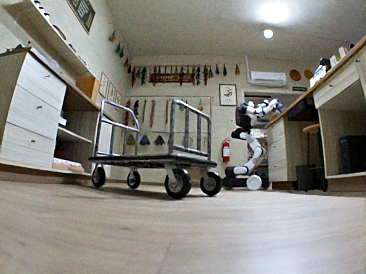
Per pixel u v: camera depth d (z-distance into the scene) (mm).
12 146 1040
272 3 3211
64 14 2183
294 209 687
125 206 774
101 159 1717
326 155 1446
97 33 3163
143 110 4462
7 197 520
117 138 4354
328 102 1414
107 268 204
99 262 218
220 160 4277
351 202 651
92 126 2279
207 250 297
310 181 1854
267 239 340
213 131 4466
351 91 1186
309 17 3358
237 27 3966
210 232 419
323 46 4127
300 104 1836
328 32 3638
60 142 2250
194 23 3950
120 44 4295
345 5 2807
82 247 262
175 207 845
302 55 4616
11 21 1372
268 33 3745
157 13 3701
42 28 1722
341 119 1520
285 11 3342
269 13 3465
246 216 614
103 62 3507
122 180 4271
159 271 213
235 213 686
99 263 215
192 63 4985
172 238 366
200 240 356
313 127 1636
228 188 2926
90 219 464
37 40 1781
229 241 345
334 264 178
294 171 2125
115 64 4091
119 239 332
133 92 4861
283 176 2210
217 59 4978
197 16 3749
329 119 1529
